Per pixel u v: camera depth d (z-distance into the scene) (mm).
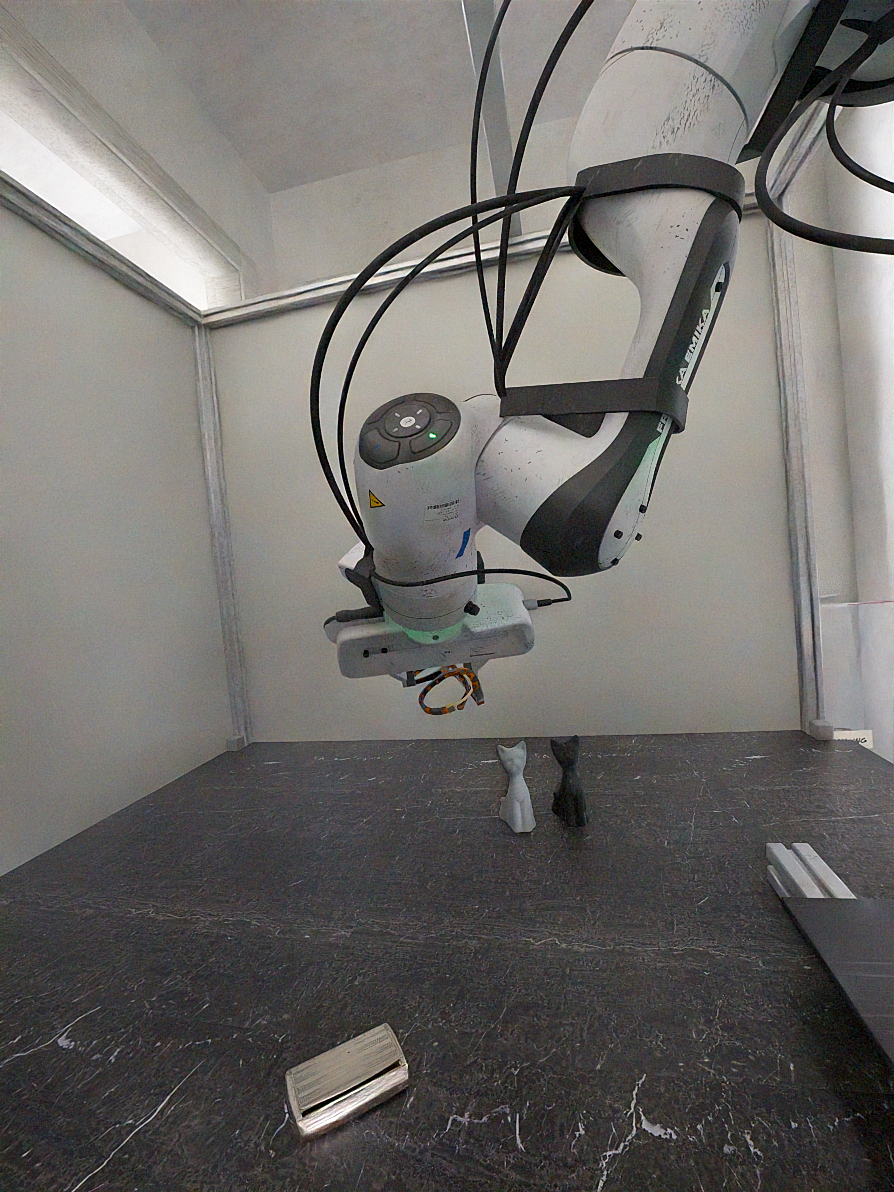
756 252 891
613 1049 346
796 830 596
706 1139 284
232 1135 309
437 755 971
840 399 1389
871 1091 298
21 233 740
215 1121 319
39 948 501
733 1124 290
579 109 1459
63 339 800
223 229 1402
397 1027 381
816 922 384
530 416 385
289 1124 314
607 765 848
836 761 773
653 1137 288
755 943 429
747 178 1401
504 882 553
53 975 462
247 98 1332
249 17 1133
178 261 1758
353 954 463
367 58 1257
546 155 1502
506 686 1033
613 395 331
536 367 984
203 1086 344
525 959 438
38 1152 304
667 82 291
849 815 616
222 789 892
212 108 1350
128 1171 291
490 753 956
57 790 735
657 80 292
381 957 456
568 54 1290
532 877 557
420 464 316
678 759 843
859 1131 277
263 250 1614
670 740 935
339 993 418
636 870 551
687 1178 266
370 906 531
